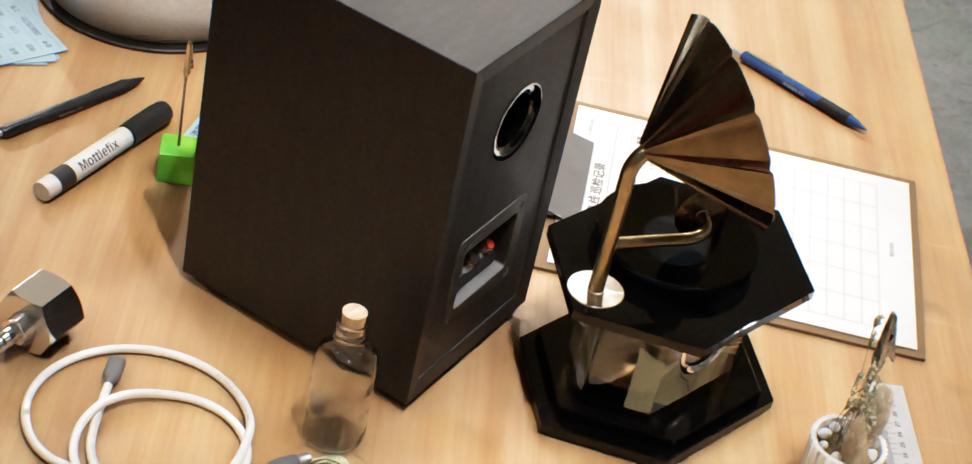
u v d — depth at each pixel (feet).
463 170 3.632
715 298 3.899
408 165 3.653
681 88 3.570
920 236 4.822
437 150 3.594
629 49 5.287
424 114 3.572
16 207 4.278
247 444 3.773
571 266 3.897
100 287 4.116
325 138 3.745
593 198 4.677
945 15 11.007
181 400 3.877
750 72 5.305
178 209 4.375
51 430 3.758
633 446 3.973
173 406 3.871
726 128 3.495
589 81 5.120
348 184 3.766
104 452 3.737
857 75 5.396
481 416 4.010
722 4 5.580
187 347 4.016
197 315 4.101
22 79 4.667
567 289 3.835
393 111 3.612
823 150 5.057
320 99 3.705
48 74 4.703
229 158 3.926
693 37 3.597
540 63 3.722
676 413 4.038
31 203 4.299
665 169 3.639
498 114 3.662
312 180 3.818
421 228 3.708
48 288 3.880
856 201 4.871
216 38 3.791
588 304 3.803
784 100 5.220
